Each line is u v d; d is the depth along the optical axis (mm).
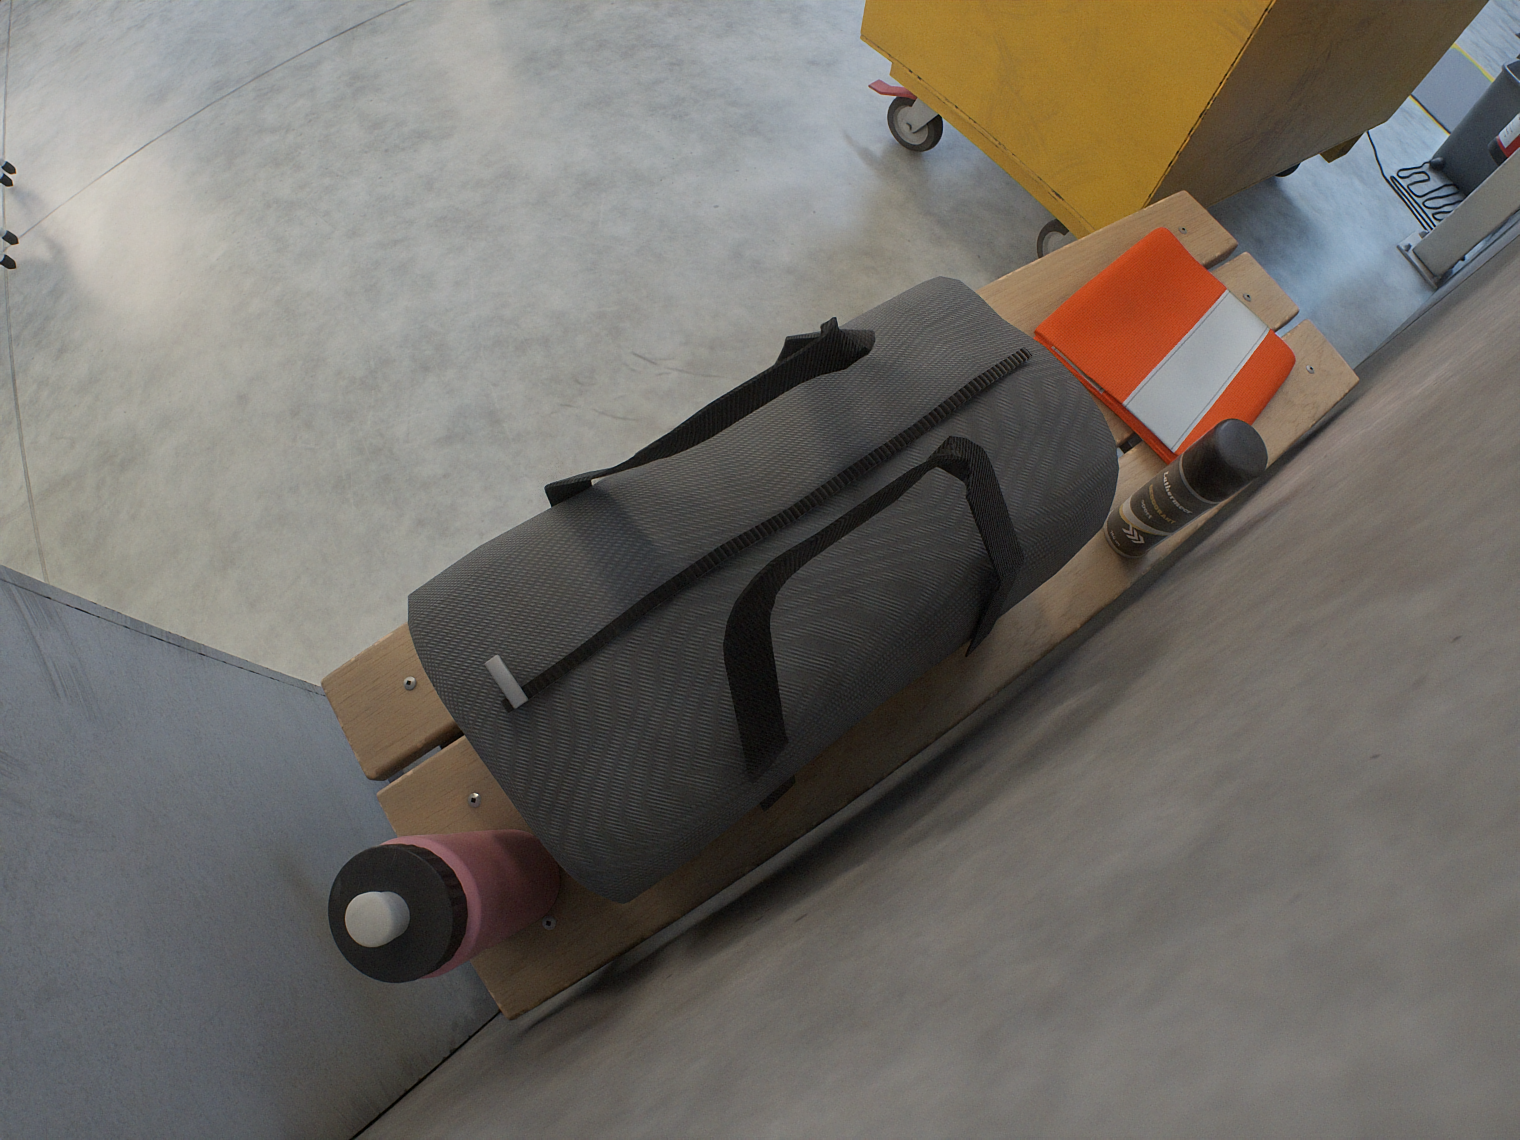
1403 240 1268
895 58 980
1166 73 640
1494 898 54
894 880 271
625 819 340
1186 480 456
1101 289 619
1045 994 115
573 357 1116
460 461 1067
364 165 1249
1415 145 1405
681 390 1100
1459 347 374
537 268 1166
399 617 1003
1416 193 1339
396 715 529
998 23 782
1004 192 1234
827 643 348
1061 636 550
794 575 351
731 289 1154
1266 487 580
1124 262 627
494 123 1275
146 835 390
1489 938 51
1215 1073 68
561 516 368
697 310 1141
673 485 367
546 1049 362
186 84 1374
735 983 270
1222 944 90
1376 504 235
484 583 358
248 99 1336
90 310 1170
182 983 344
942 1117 98
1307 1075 56
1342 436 478
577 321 1135
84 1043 252
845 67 1329
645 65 1324
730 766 343
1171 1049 78
